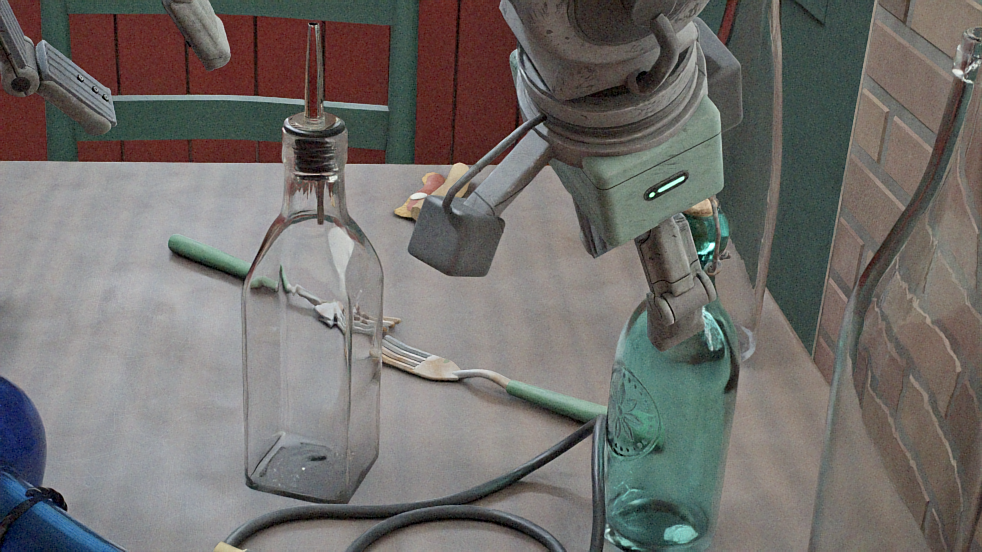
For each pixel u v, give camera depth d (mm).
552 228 1122
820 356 1475
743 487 820
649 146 518
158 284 1000
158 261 1032
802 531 785
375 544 753
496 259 1067
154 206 1116
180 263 1031
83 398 863
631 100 500
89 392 869
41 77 604
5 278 995
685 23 473
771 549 769
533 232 1114
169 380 887
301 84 2403
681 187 545
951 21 1186
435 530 767
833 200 1471
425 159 2493
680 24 472
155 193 1138
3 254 1027
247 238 1074
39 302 967
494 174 532
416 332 960
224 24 2340
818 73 1508
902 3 1277
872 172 1350
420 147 2482
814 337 1496
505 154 2510
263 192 1152
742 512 798
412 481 806
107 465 802
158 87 2371
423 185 1184
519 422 867
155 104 1524
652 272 584
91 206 1109
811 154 1530
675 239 574
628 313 1002
